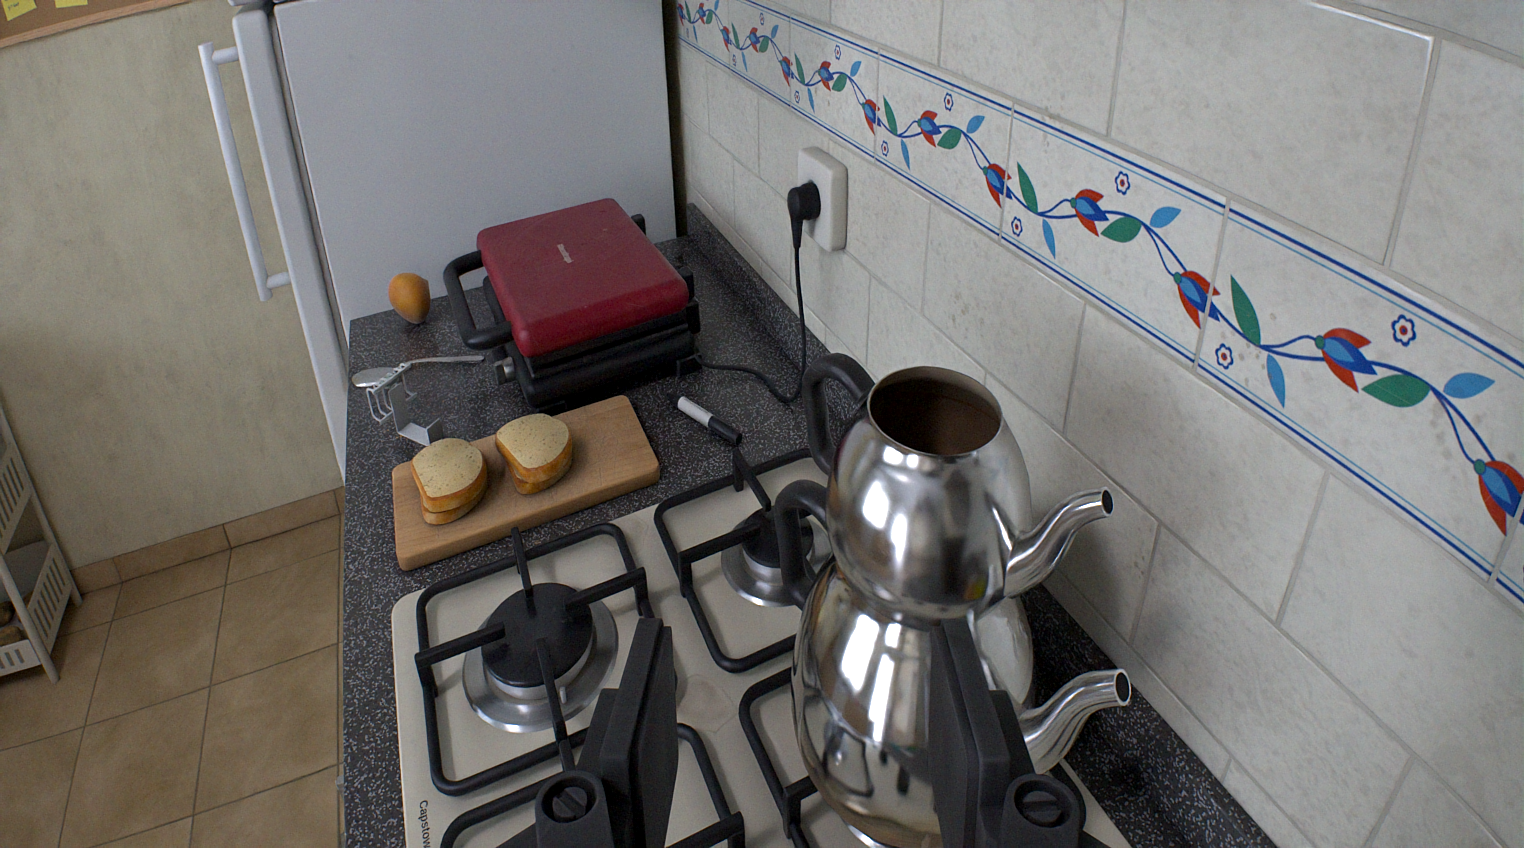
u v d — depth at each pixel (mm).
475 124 1256
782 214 1085
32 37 1607
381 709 683
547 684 639
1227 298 477
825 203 909
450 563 824
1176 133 491
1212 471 509
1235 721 518
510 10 1219
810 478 895
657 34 1329
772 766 605
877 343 903
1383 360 388
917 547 450
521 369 1017
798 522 637
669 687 167
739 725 654
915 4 725
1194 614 541
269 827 1564
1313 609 449
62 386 1893
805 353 978
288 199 1175
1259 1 420
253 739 1733
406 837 583
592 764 144
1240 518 493
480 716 667
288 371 2145
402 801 613
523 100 1275
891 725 487
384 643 742
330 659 1919
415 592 783
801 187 924
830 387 1002
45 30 1615
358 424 1029
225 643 1956
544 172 1330
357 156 1197
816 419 562
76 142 1734
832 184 891
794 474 902
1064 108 579
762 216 1153
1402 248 369
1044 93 595
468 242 1316
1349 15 374
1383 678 409
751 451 950
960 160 705
